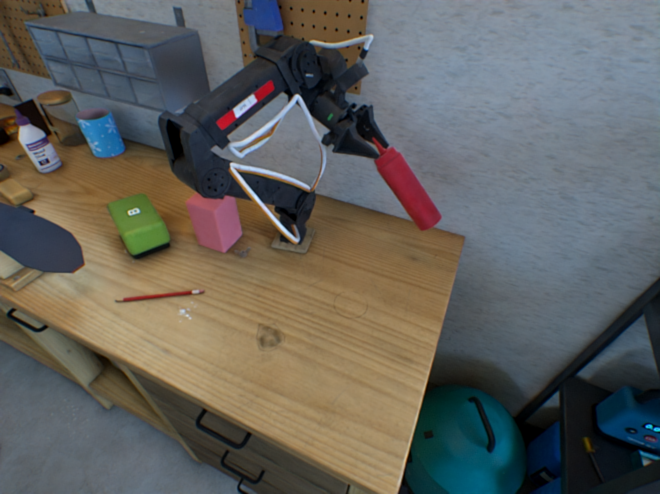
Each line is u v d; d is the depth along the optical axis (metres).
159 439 1.360
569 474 0.855
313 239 0.870
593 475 0.855
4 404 1.435
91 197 0.965
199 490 1.245
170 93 0.828
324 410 0.571
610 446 0.904
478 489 0.946
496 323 1.052
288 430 0.547
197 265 0.794
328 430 0.549
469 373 1.262
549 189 0.743
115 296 0.723
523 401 1.235
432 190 0.859
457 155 0.778
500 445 0.959
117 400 1.255
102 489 1.238
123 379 1.311
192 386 0.592
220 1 0.779
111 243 0.836
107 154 1.114
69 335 0.681
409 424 0.559
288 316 0.701
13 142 1.170
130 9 0.887
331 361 0.634
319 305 0.724
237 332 0.671
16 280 0.721
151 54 0.753
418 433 1.060
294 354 0.641
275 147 0.975
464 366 1.248
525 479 1.196
